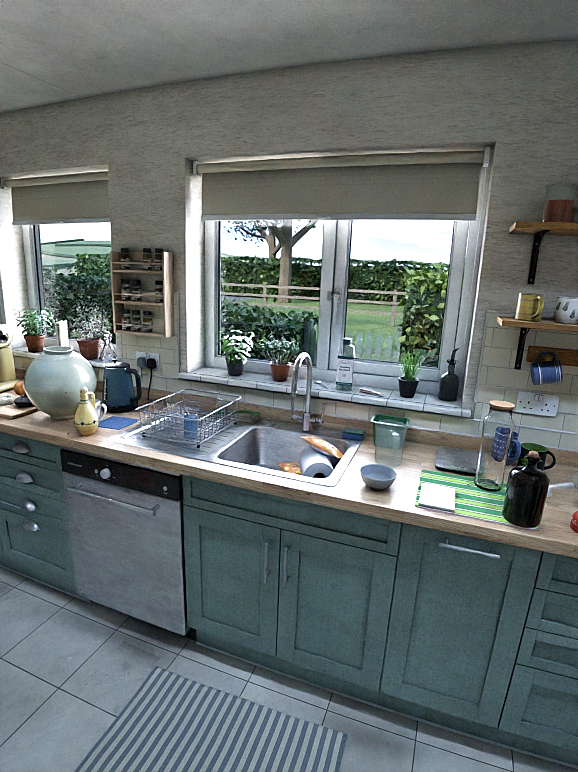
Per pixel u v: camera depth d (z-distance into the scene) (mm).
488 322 1646
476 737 1486
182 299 2103
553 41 1381
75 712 1525
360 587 1449
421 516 1270
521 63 1428
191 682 1675
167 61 1675
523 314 1460
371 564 1406
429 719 1539
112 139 2045
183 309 2114
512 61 1436
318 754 1423
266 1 1269
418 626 1405
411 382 1842
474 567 1294
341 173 1801
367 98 1624
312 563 1494
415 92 1563
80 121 2085
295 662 1613
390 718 1563
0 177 2408
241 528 1558
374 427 1749
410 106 1580
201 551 1660
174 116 1910
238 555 1601
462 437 1765
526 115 1459
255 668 1759
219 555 1633
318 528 1445
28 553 2063
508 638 1297
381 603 1425
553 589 1217
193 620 1751
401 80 1570
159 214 2045
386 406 1868
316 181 1842
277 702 1614
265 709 1579
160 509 1660
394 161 1685
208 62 1678
